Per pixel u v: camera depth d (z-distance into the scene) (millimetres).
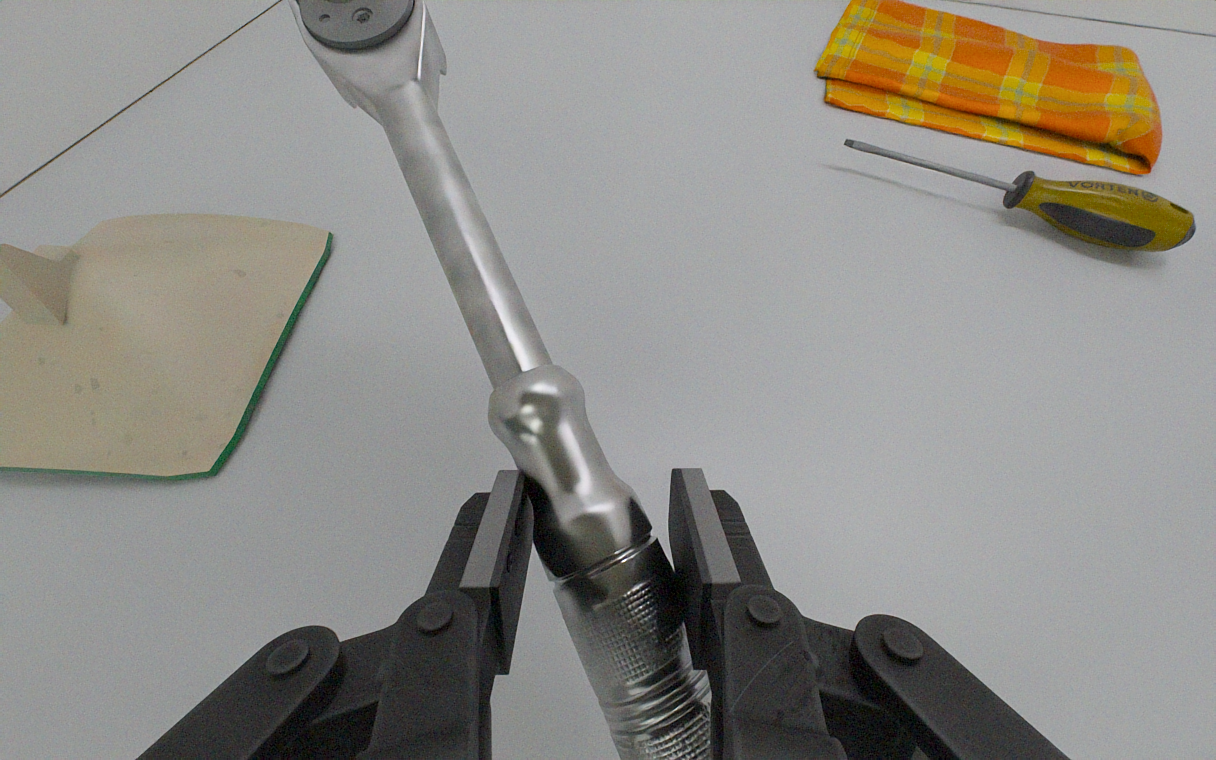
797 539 217
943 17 488
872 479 233
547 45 448
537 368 112
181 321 234
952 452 242
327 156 351
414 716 60
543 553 103
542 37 456
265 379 246
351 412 243
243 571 202
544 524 103
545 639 193
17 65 312
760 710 61
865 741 69
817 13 503
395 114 131
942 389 261
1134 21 510
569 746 175
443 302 282
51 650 185
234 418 232
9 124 314
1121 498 232
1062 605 206
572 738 176
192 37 409
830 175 358
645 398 252
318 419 240
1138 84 394
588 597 97
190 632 190
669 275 299
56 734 172
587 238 314
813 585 207
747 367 265
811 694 63
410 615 73
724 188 346
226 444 225
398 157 132
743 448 239
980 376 267
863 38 435
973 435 247
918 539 218
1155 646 198
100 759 169
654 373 261
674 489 111
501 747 174
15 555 203
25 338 215
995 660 194
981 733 58
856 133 388
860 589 206
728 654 68
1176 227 297
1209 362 277
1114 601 207
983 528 222
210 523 212
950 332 283
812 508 224
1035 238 328
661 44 456
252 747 56
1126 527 224
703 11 496
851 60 433
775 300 291
